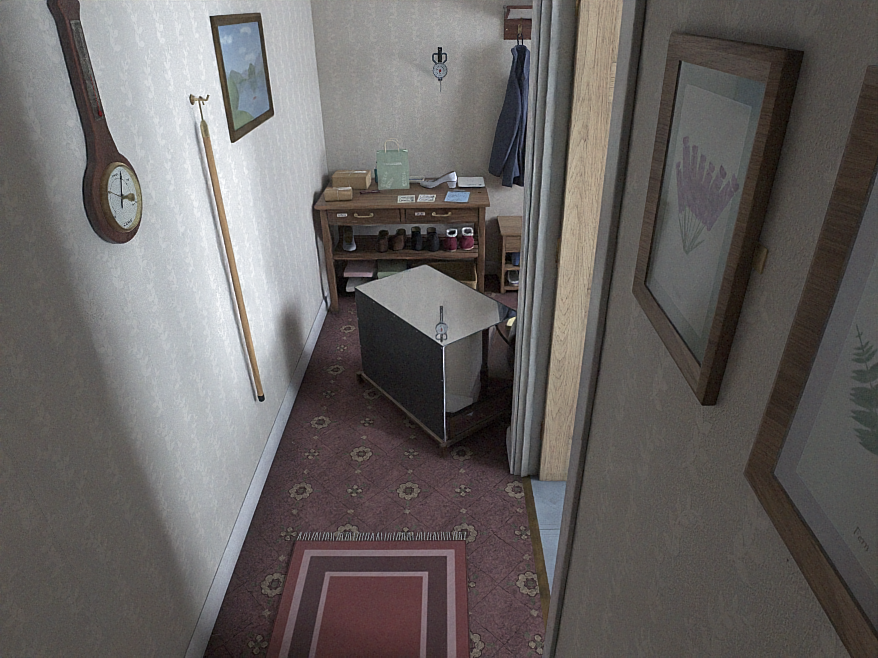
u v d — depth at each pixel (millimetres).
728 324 547
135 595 1454
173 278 1710
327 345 3479
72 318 1231
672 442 716
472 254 3786
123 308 1436
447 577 2064
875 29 352
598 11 1595
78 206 1252
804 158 436
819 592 388
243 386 2297
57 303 1181
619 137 869
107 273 1366
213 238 2011
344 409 2937
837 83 393
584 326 2110
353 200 3539
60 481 1178
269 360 2640
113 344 1389
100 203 1294
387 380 2888
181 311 1761
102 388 1340
